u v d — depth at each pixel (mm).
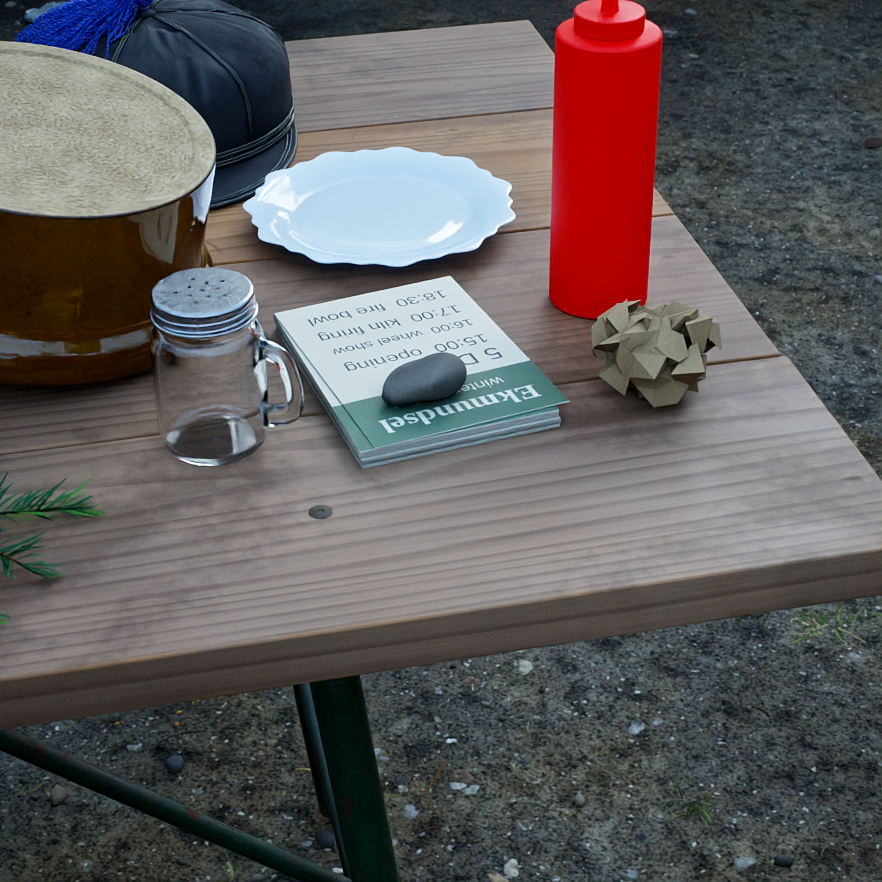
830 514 865
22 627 798
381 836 953
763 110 3184
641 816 1760
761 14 3578
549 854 1719
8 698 775
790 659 1953
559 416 939
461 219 1114
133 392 961
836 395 2398
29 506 855
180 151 979
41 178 924
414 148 1217
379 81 1315
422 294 1026
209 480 892
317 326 997
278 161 1194
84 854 1723
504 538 851
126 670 782
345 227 1105
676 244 1099
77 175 935
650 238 1018
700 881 1690
